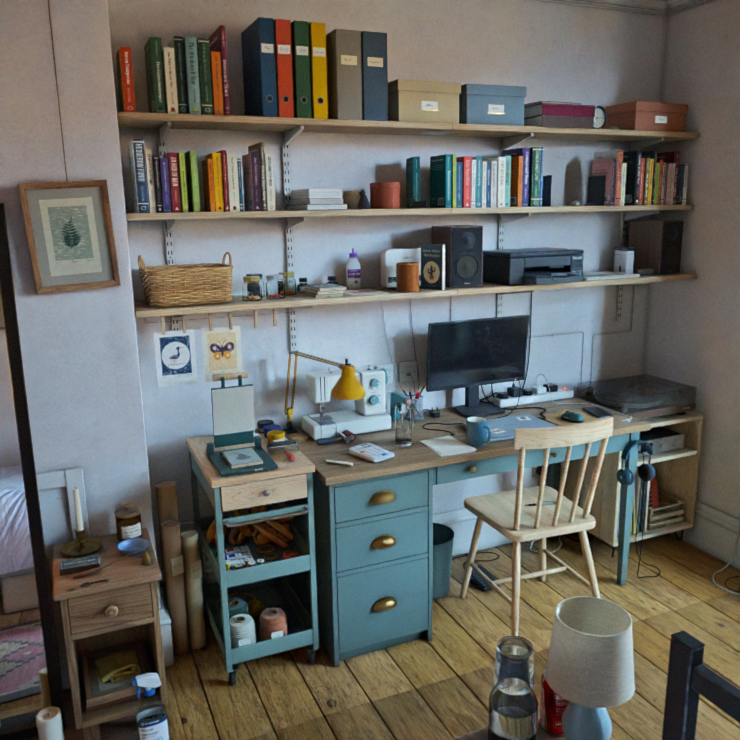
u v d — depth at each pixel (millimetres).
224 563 2382
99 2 2142
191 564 2647
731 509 3289
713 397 3318
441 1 2887
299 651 2703
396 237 3012
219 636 2547
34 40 2095
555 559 3015
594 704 1268
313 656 2609
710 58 3142
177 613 2649
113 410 2392
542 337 3413
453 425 2972
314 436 2794
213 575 2959
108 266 2280
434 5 2878
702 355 3351
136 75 2500
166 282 2416
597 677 1261
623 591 3085
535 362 3426
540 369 3446
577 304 3457
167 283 2417
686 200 3343
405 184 2981
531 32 3073
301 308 2752
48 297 2246
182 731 2292
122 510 2374
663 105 3129
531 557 3401
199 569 2674
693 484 3412
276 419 2960
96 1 2138
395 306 3074
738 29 3002
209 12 2553
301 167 2795
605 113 3116
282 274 2726
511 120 2855
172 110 2346
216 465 2399
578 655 1269
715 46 3113
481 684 2497
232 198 2478
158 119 2326
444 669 2582
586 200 3358
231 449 2559
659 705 2374
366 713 2362
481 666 2596
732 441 3246
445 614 2934
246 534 2686
